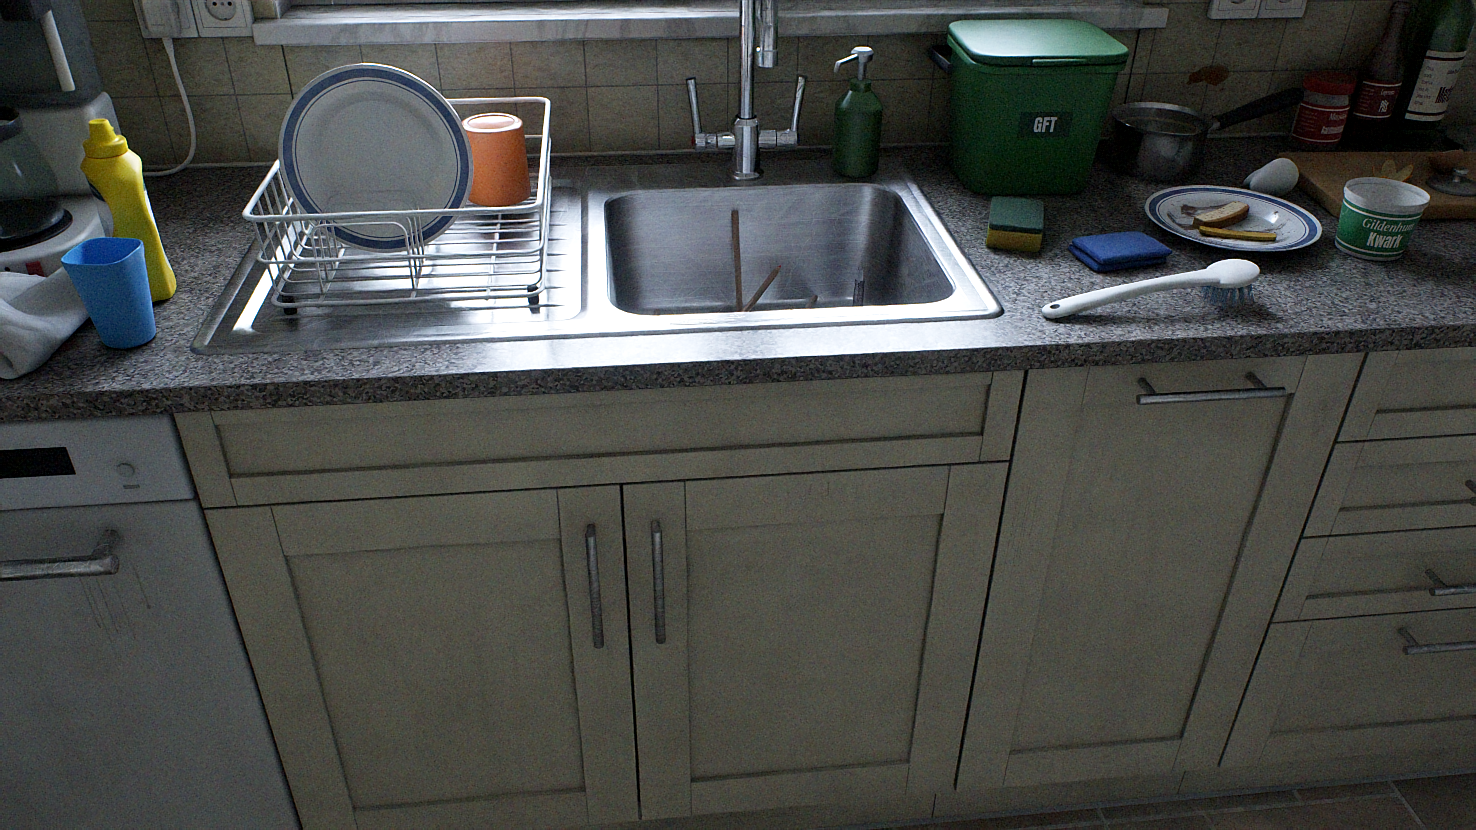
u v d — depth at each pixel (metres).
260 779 1.445
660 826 1.680
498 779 1.500
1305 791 1.808
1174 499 1.371
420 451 1.208
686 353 1.146
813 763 1.557
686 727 1.476
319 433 1.181
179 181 1.530
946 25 1.570
